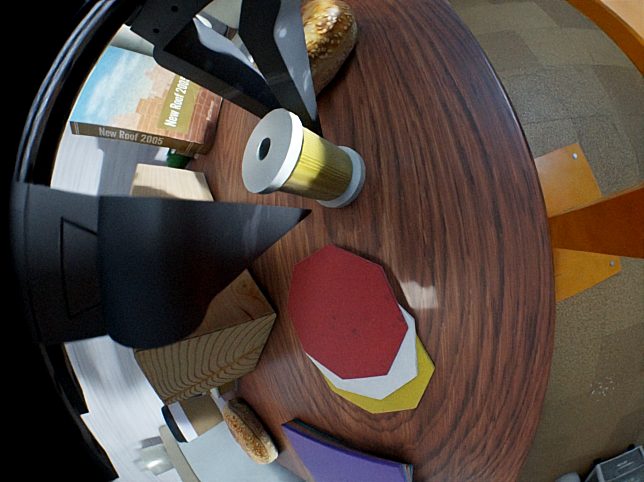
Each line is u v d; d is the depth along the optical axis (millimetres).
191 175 163
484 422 62
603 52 399
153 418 137
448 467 65
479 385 66
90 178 126
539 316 59
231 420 119
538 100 618
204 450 144
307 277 97
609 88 435
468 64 72
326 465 85
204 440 169
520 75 642
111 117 61
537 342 58
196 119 160
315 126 74
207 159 191
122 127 77
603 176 508
